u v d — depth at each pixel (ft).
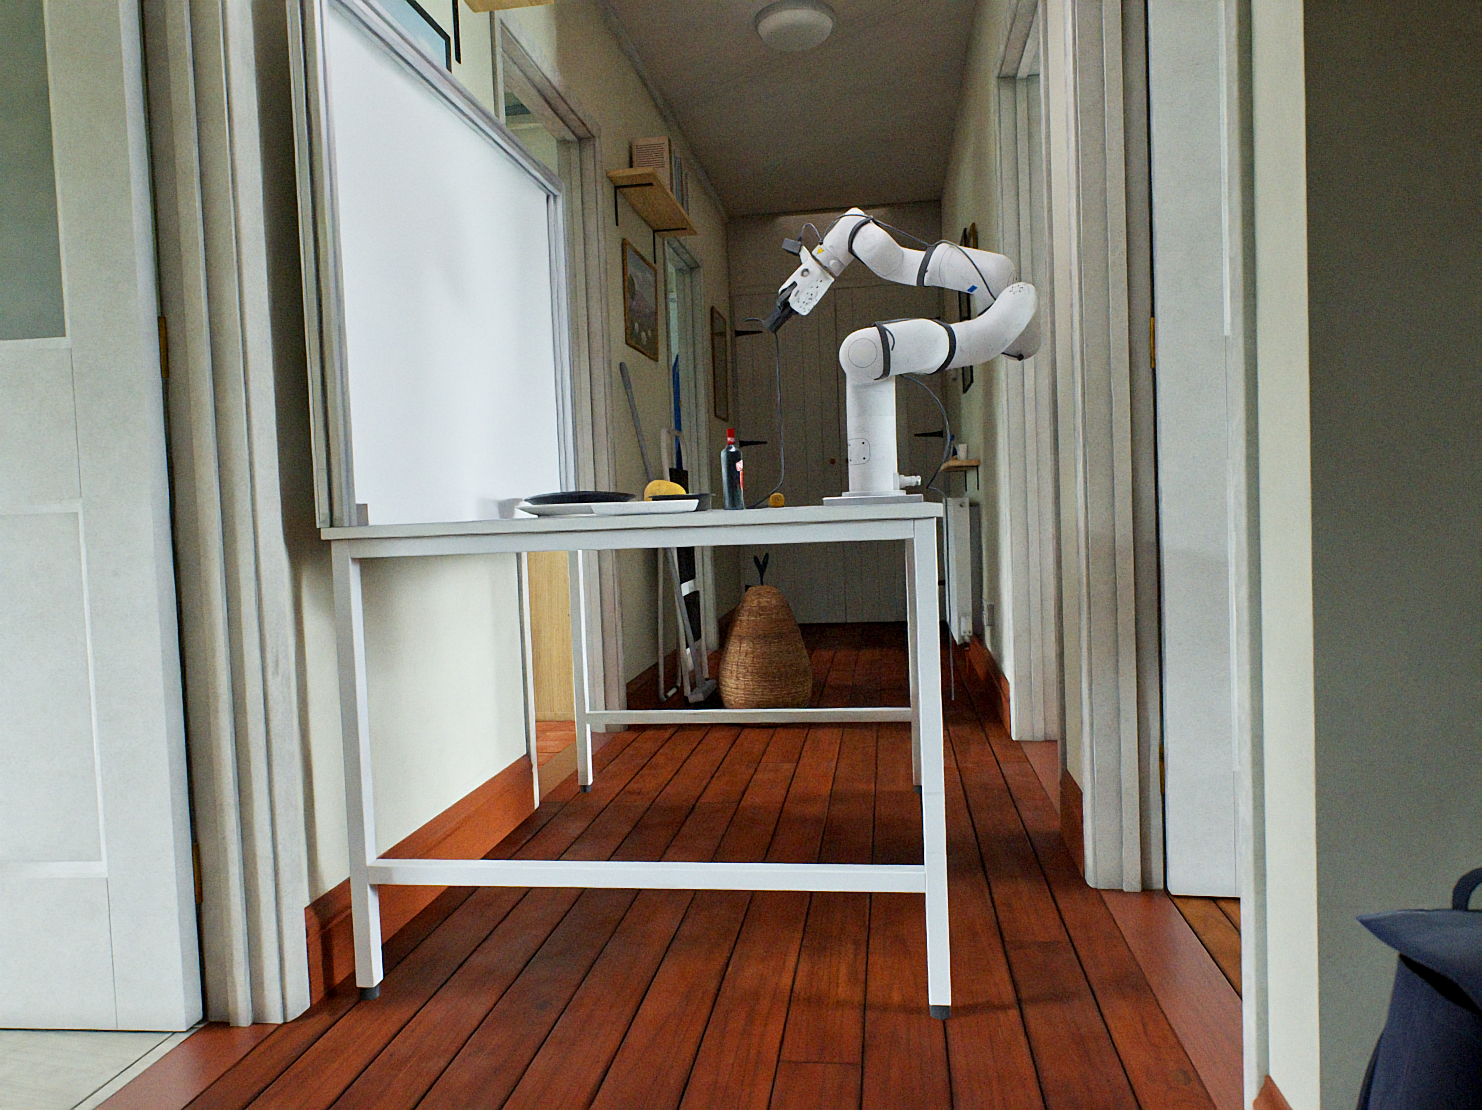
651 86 13.813
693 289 17.463
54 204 4.896
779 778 9.250
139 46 4.890
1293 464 3.080
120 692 4.929
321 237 5.079
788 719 8.738
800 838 7.568
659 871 5.024
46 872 5.028
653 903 6.430
